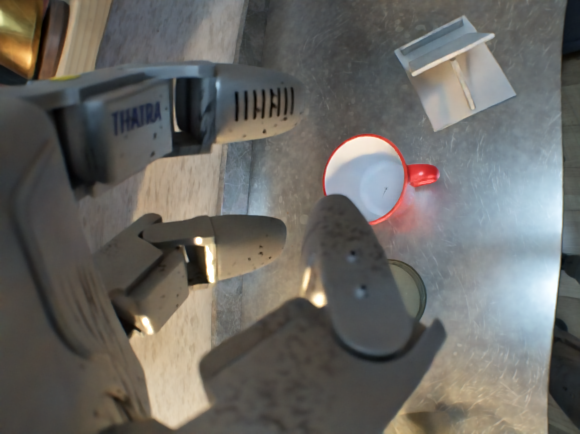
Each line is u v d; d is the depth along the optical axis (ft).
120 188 1.213
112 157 0.183
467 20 1.007
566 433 2.602
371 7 1.324
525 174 0.902
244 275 1.755
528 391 0.827
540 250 0.855
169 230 0.337
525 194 0.901
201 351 1.590
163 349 1.392
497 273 0.953
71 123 0.174
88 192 0.198
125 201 1.236
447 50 0.894
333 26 1.468
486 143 1.002
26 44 0.625
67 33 0.648
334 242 0.206
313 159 1.505
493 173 0.984
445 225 1.099
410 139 1.204
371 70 1.325
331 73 1.465
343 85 1.418
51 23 0.640
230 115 0.263
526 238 0.892
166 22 1.288
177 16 1.333
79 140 0.179
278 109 0.283
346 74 1.410
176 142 0.274
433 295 1.106
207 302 1.629
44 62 0.667
